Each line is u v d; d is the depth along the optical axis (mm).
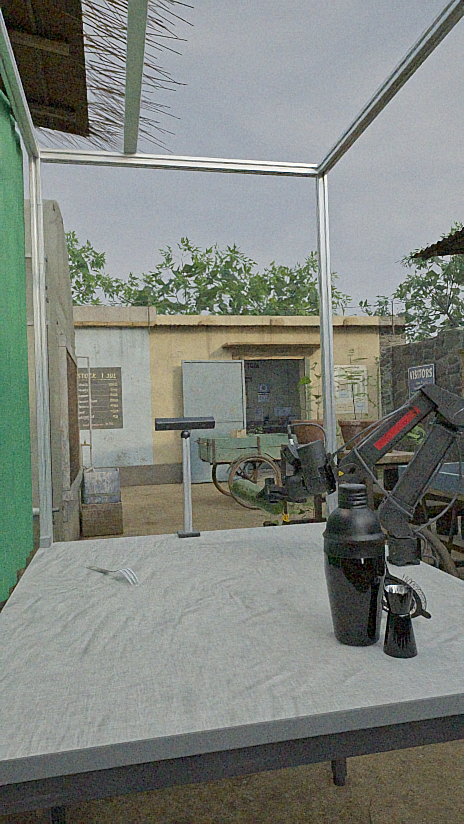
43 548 1504
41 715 649
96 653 816
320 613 948
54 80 2053
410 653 767
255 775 1746
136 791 602
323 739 644
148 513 6580
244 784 1705
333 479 1278
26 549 1406
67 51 1822
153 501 7532
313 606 983
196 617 948
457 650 786
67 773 578
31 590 1132
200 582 1147
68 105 2203
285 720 625
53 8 1695
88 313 9042
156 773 606
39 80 2067
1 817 1582
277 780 1717
